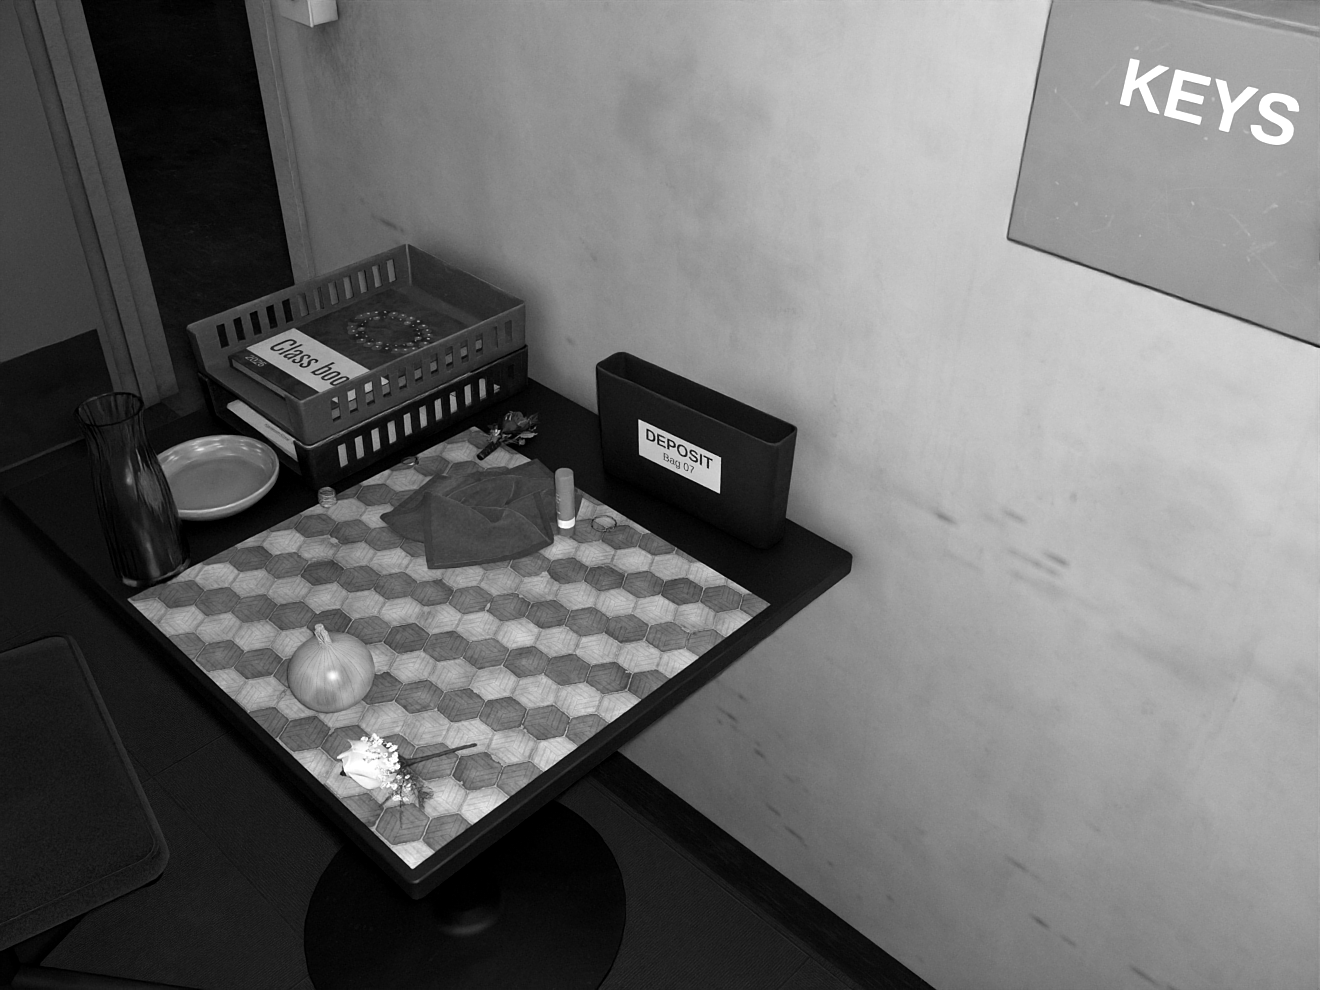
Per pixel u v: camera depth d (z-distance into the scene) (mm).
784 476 1369
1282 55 812
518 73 1486
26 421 2764
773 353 1386
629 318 1535
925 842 1566
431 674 1252
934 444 1280
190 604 1333
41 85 2542
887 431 1317
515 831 1995
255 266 3638
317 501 1485
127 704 2227
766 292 1354
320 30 1739
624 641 1295
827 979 1807
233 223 3876
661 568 1391
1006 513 1252
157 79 4963
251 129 4531
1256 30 817
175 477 1507
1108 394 1114
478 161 1614
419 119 1665
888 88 1138
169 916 1878
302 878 1935
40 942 1714
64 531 1432
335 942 1833
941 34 1078
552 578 1375
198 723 2193
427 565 1385
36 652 1672
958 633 1370
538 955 1815
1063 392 1146
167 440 1585
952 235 1157
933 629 1395
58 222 2633
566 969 1801
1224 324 1012
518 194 1585
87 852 1415
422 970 1792
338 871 1935
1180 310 1033
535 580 1372
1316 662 1083
